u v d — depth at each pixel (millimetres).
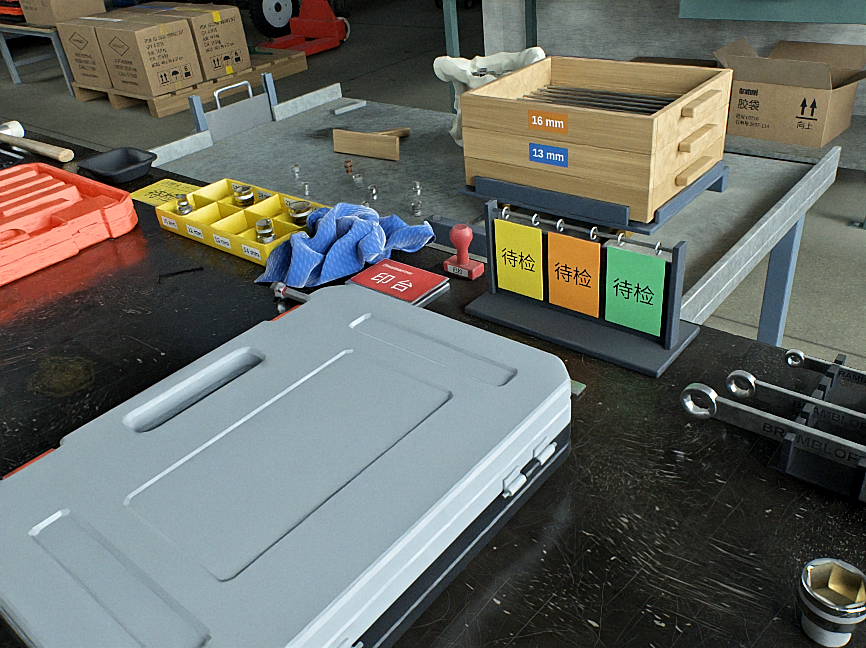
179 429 551
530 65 1335
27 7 5106
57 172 1206
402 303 676
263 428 545
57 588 436
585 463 587
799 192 1199
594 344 711
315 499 478
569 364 701
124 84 4599
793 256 1409
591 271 709
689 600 475
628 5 3277
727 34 3067
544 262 749
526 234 741
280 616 404
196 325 831
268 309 846
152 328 835
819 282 2194
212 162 1722
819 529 512
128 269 972
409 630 476
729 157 1441
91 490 504
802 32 2889
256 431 543
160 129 4275
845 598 443
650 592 482
